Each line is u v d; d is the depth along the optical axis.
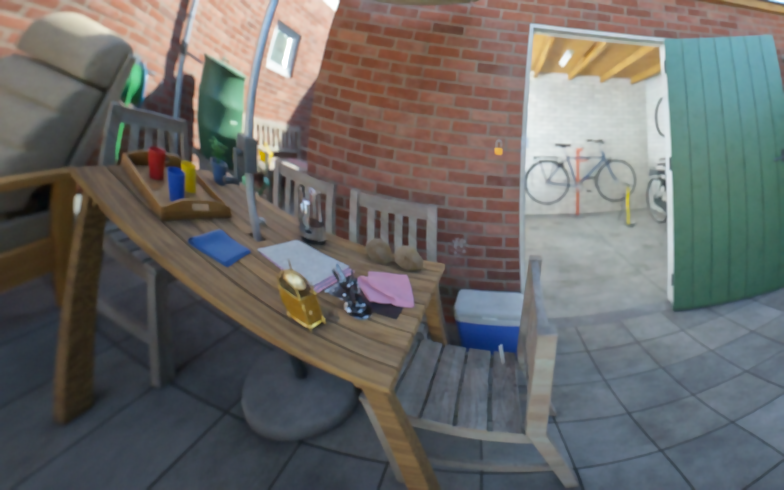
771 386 0.357
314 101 1.209
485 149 1.515
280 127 1.938
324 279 0.297
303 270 0.263
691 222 1.593
